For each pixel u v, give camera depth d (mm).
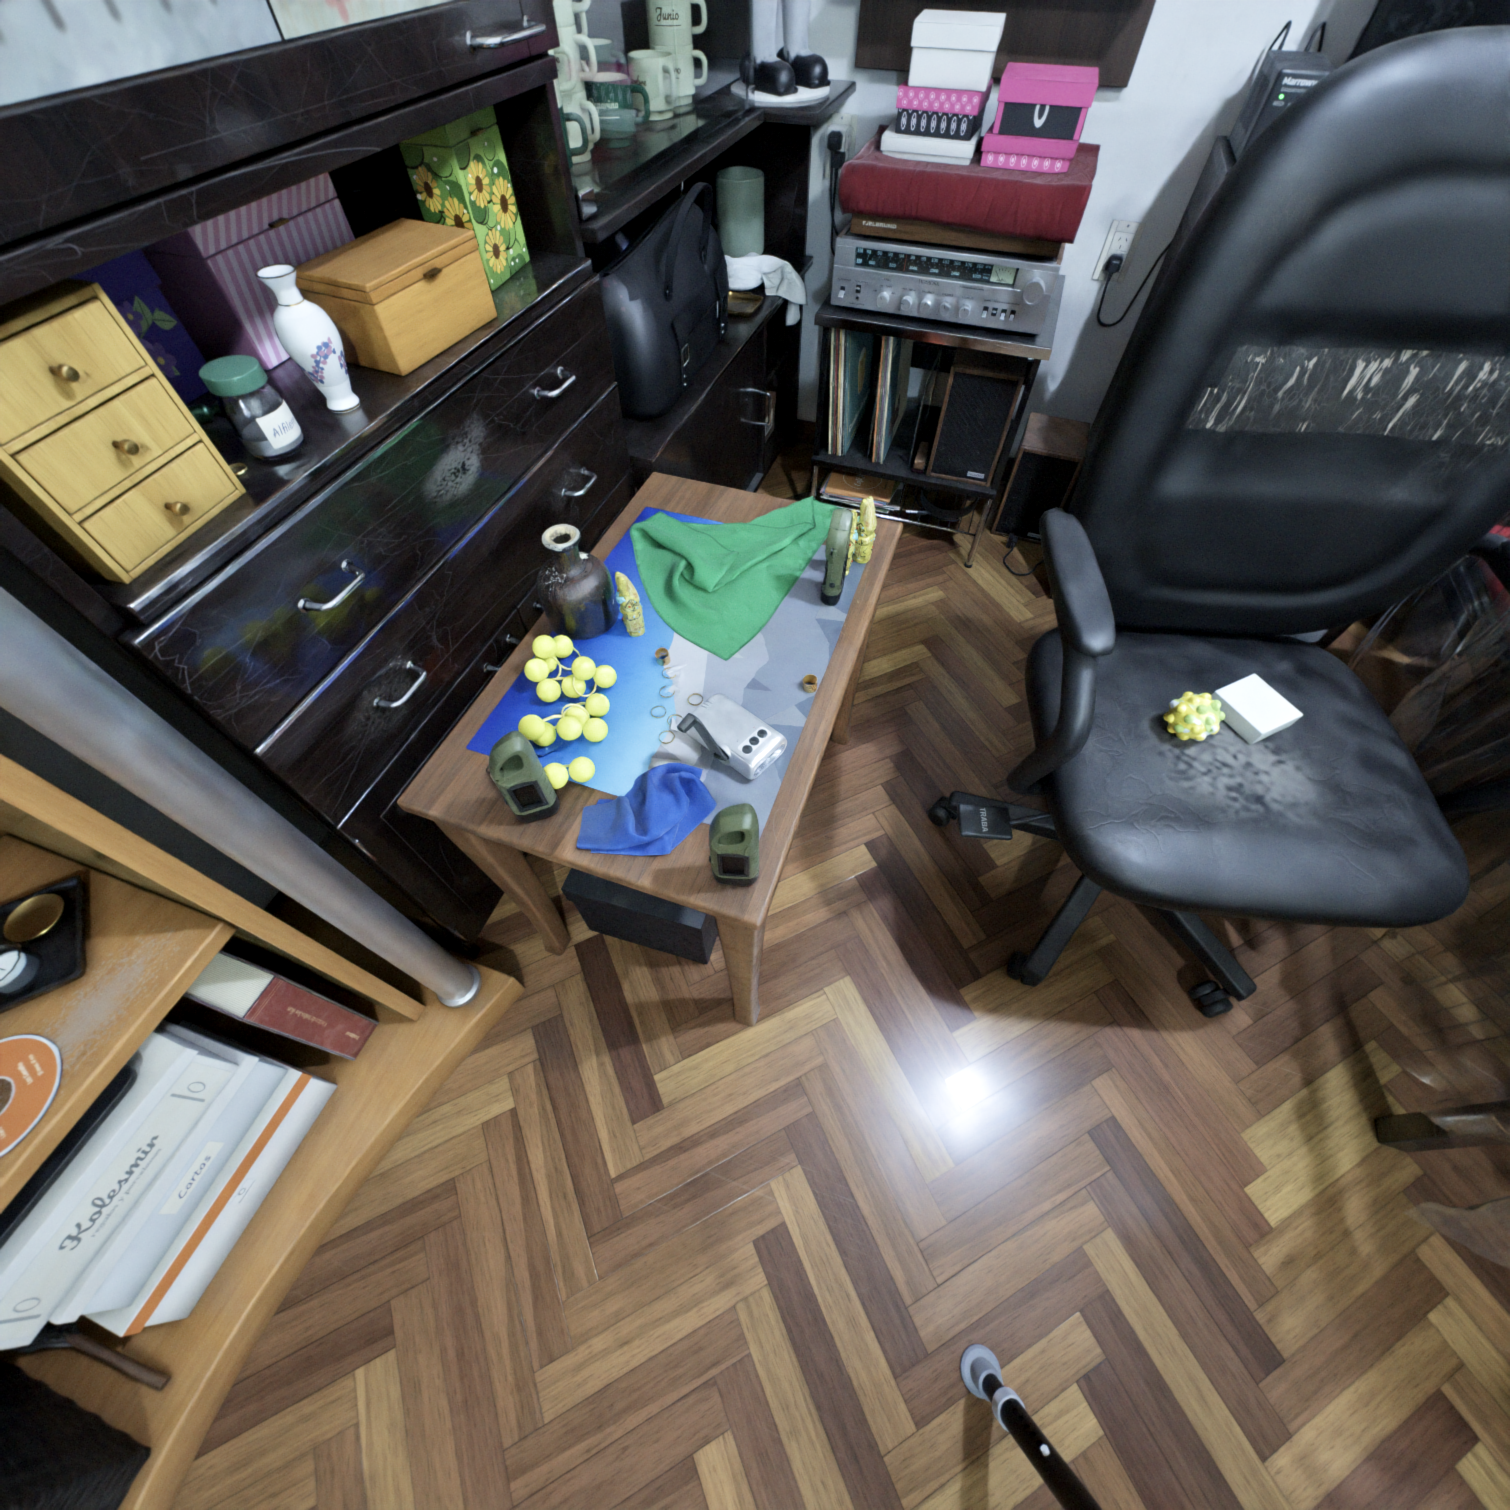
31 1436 719
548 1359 882
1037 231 1220
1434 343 691
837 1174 1005
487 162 799
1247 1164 1015
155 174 452
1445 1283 932
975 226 1245
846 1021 1135
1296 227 622
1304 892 775
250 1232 901
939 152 1296
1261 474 800
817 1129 1040
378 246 710
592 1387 866
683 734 795
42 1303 680
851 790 1410
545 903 1058
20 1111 593
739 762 739
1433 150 586
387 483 704
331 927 1152
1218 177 1260
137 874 605
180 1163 786
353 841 799
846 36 1443
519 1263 941
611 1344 891
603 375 1039
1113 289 1633
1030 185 1196
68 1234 685
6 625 407
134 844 573
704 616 906
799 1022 1134
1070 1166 1012
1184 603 951
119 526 505
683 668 857
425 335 728
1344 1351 890
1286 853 793
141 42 432
